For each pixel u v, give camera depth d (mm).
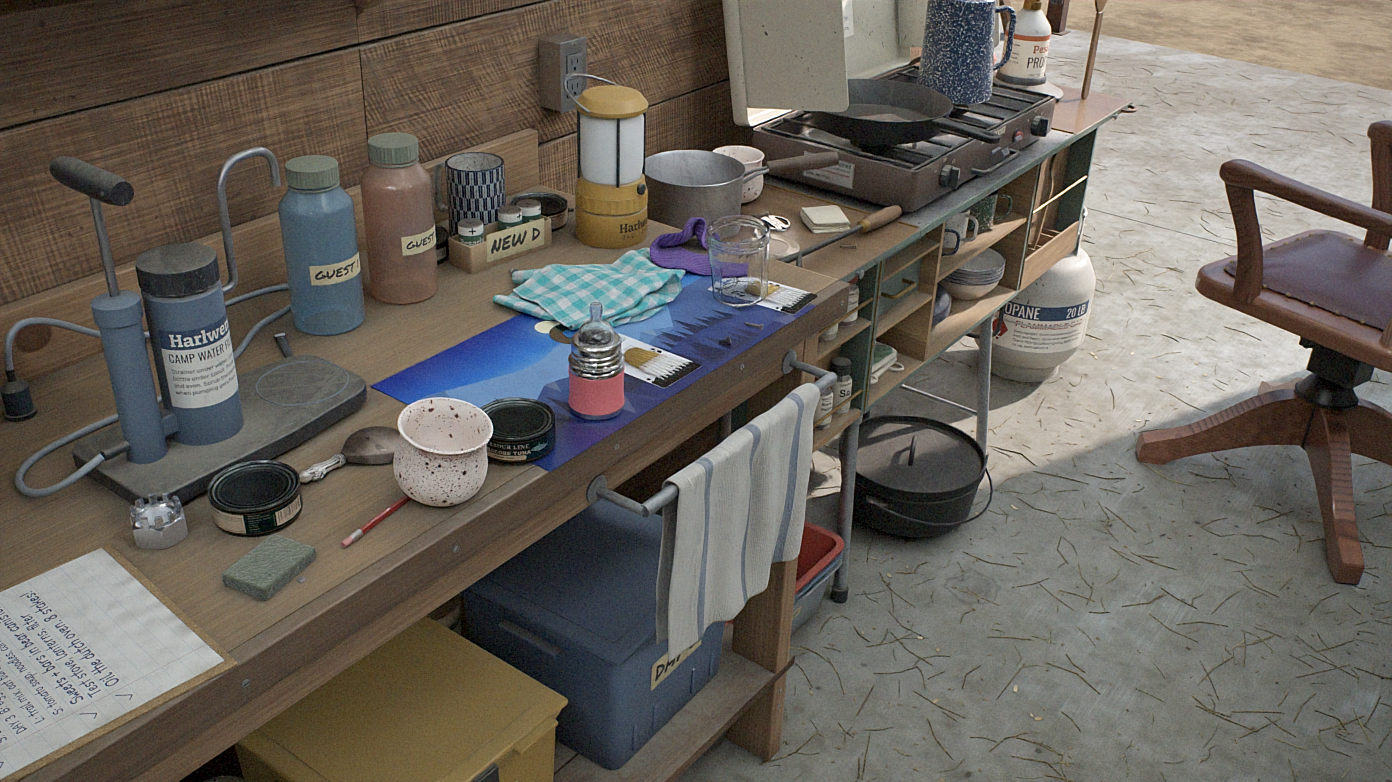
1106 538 2730
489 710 1600
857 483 2638
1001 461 2989
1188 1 7775
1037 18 2701
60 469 1256
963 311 2654
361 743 1541
